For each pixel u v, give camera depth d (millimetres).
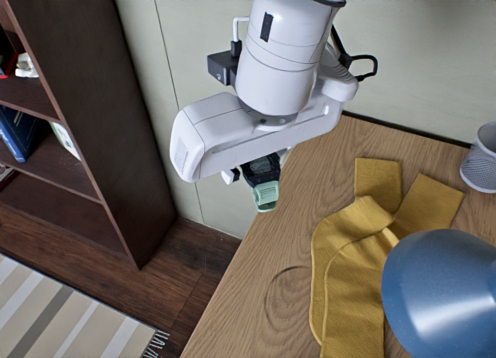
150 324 1382
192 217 1624
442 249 365
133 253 1428
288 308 654
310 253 714
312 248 717
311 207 775
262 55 373
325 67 440
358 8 774
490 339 330
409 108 876
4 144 1388
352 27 805
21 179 1707
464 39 733
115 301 1437
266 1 345
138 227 1409
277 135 473
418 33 759
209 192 1443
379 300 650
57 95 931
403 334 366
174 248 1562
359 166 830
